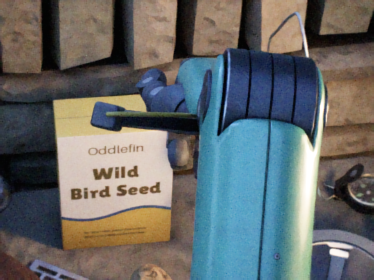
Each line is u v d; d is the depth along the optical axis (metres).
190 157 1.314
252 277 0.620
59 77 1.199
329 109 1.297
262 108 0.654
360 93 1.289
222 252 0.630
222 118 0.655
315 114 0.658
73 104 1.098
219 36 1.196
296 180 0.644
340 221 1.224
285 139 0.646
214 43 1.202
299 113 0.656
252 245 0.626
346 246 0.945
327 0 1.191
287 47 1.208
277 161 0.641
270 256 0.625
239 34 1.267
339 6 1.205
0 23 1.116
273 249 0.627
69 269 1.154
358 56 1.250
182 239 1.194
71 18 1.134
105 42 1.169
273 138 0.644
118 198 1.131
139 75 1.213
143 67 1.192
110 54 1.182
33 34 1.134
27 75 1.198
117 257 1.170
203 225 0.647
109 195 1.126
